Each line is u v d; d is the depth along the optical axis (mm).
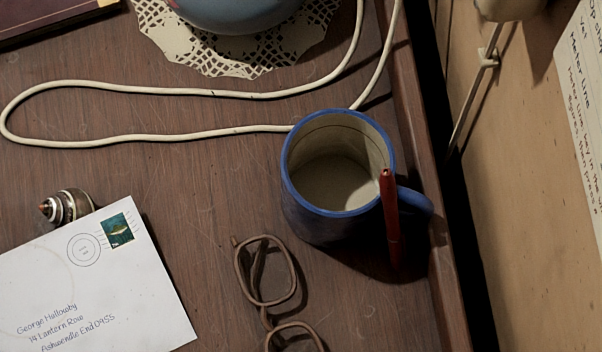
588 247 832
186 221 1120
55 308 1080
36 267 1082
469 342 1055
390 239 1068
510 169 997
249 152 1139
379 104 1156
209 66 1160
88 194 1104
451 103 1168
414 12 1274
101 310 1084
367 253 1118
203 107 1149
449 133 1194
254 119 1148
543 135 896
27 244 1084
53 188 1124
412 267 1116
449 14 1126
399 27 1128
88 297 1084
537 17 870
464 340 1054
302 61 1164
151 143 1138
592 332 849
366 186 1128
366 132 1069
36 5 1152
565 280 893
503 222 1042
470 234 1167
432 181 1090
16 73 1151
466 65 1090
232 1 1092
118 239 1093
